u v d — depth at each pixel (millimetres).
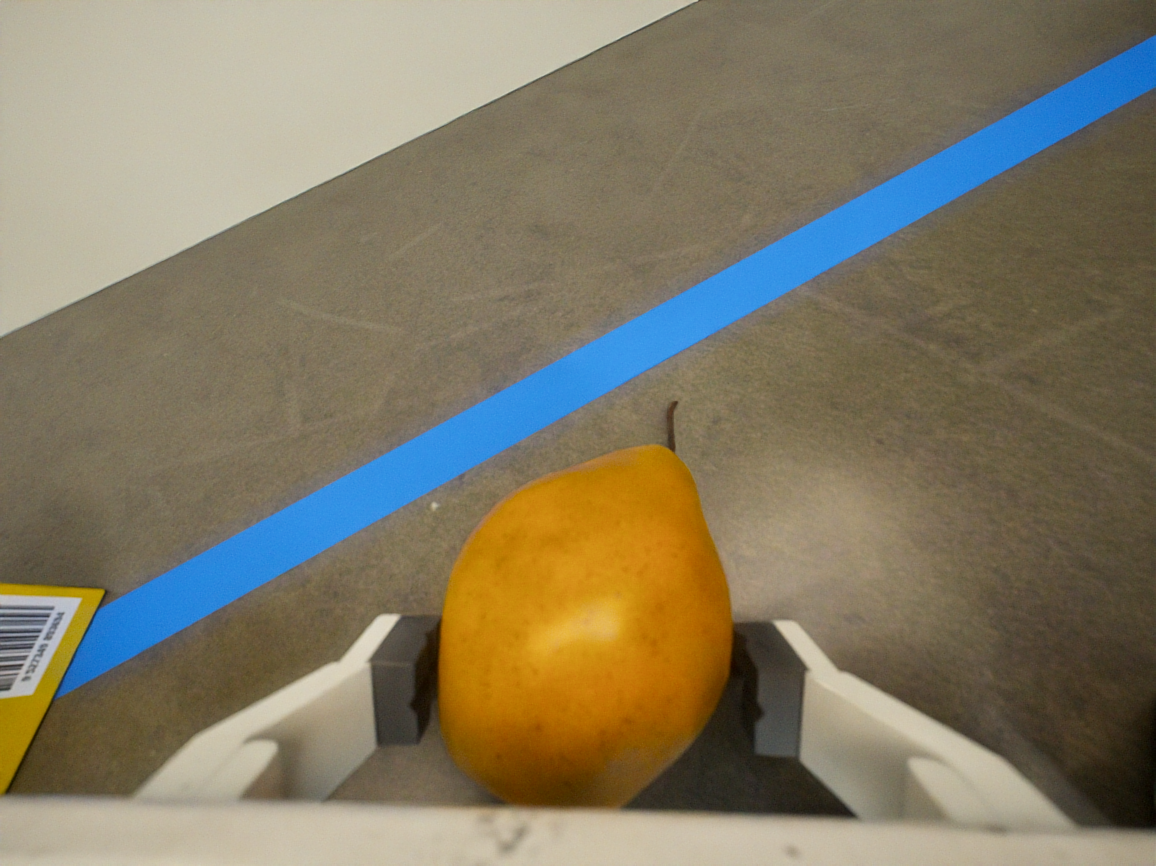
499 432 154
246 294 224
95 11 179
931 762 54
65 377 217
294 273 225
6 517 178
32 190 209
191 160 228
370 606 132
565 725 61
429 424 161
